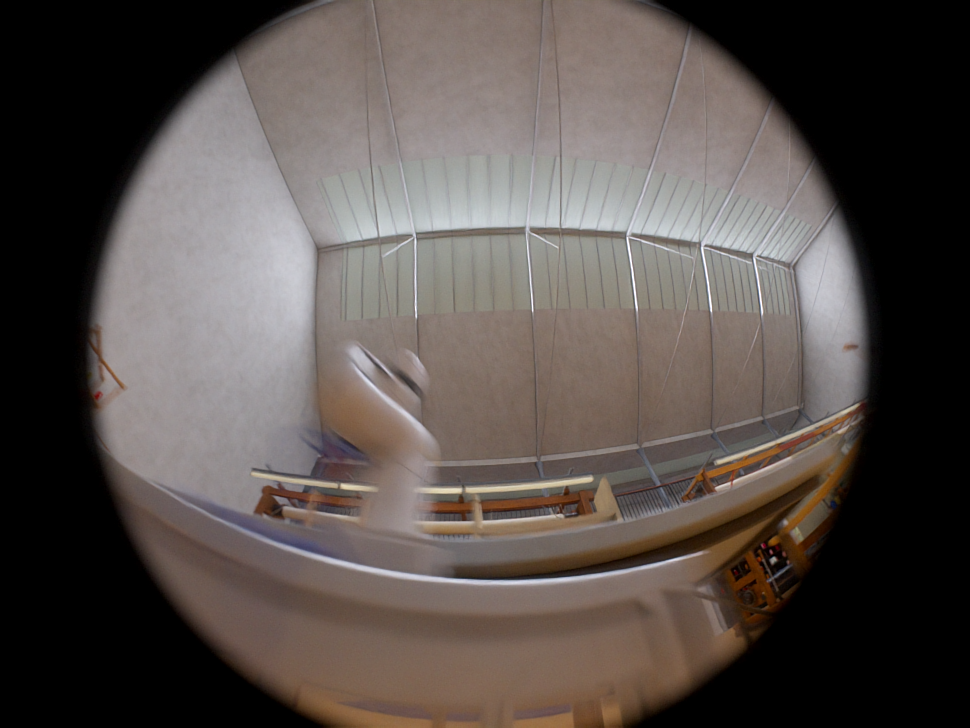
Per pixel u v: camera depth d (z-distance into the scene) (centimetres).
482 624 7.6
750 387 862.1
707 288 857.1
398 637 6.3
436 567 20.4
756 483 35.1
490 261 867.7
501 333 865.0
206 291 402.9
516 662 6.1
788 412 843.4
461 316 865.3
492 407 865.1
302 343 785.6
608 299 866.6
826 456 33.1
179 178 278.4
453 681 5.3
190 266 353.1
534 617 7.5
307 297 812.4
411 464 32.1
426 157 637.3
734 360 862.4
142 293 250.4
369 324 866.1
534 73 447.9
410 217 784.8
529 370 864.8
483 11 320.9
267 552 7.2
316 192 677.0
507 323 864.9
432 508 349.2
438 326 865.5
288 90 405.9
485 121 558.8
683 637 6.3
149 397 266.7
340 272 866.4
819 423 331.3
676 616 7.1
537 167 674.0
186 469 324.6
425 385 865.6
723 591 389.3
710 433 843.3
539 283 867.2
